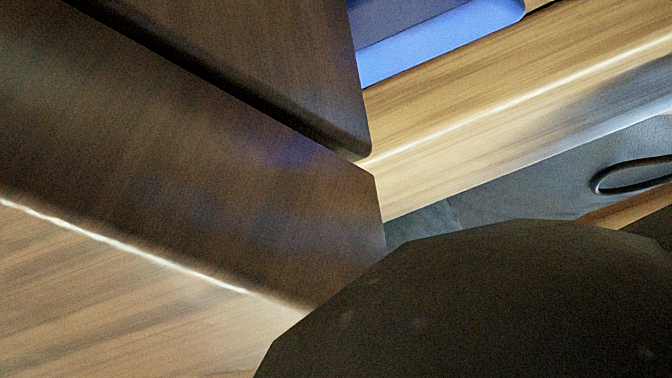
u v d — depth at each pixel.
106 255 0.158
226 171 0.178
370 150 0.218
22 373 0.191
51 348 0.183
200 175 0.173
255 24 0.197
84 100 0.157
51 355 0.186
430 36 0.260
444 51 0.267
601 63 0.355
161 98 0.170
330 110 0.209
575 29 0.360
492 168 0.399
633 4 0.352
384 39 0.259
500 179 0.776
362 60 0.265
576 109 0.373
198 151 0.174
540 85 0.362
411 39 0.260
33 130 0.147
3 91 0.145
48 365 0.189
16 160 0.143
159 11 0.176
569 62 0.359
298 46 0.207
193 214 0.168
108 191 0.155
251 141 0.186
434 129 0.377
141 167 0.162
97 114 0.158
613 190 0.809
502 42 0.370
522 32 0.368
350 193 0.206
